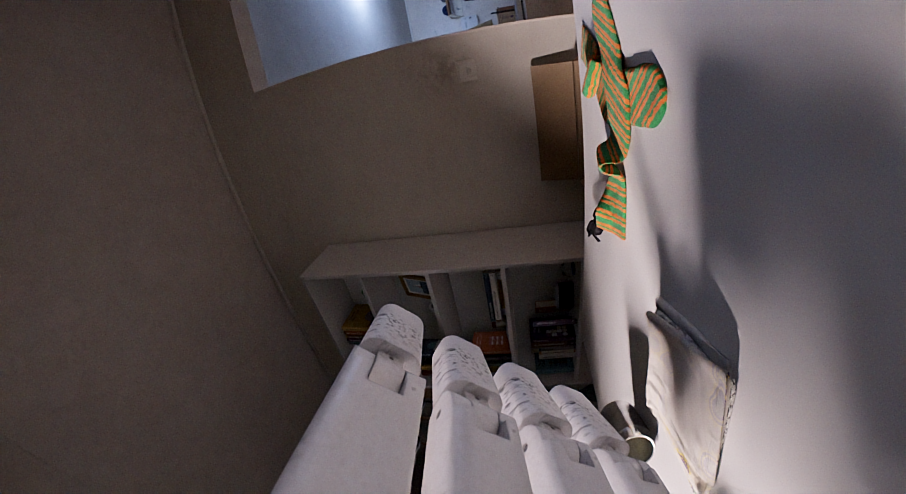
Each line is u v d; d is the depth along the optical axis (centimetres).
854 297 10.2
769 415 15.9
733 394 20.0
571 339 135.6
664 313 34.4
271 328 173.8
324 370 217.9
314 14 238.3
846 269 10.8
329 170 142.7
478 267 118.3
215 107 134.3
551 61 109.3
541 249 120.5
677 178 29.9
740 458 18.3
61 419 59.2
